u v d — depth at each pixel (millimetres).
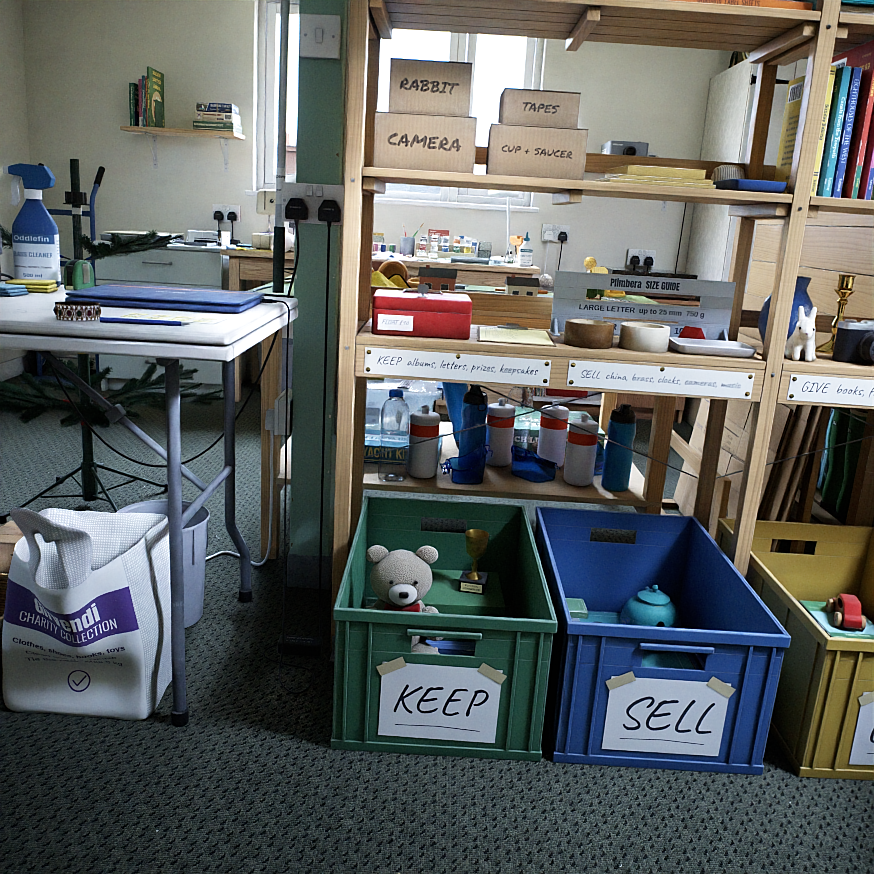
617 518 1954
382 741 1461
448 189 4393
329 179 1835
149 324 1322
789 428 2115
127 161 4312
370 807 1325
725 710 1430
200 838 1235
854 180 1572
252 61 4174
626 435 2199
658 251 4376
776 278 1587
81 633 1418
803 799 1402
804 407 2074
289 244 3797
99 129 4273
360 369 1630
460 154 1587
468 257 3856
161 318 1391
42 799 1293
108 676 1512
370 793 1358
